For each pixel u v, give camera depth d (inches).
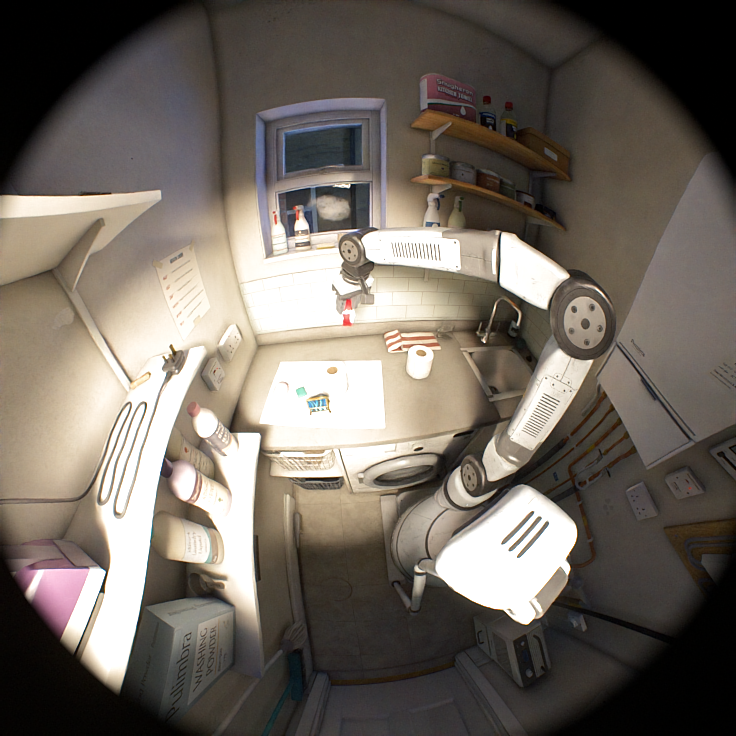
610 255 12.76
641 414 7.51
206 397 23.44
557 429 32.05
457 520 23.43
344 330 43.79
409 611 12.32
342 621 22.61
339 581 33.14
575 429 24.81
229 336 29.00
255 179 20.63
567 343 7.59
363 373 37.19
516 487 4.47
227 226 25.30
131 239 6.87
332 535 43.68
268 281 34.44
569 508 21.81
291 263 33.18
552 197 19.80
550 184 18.15
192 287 19.69
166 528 6.06
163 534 5.46
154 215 8.60
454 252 10.71
